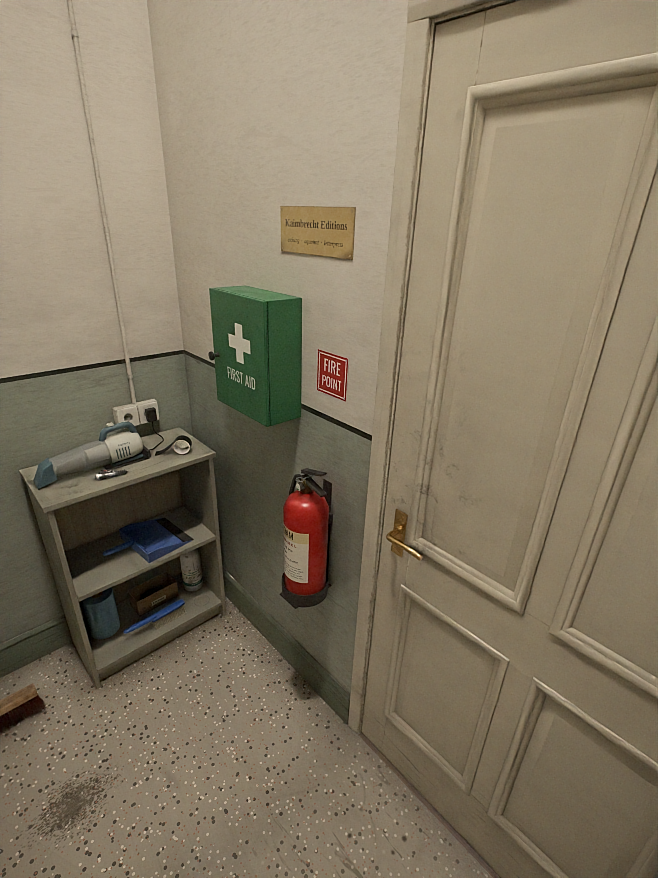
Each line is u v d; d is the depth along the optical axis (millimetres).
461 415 1058
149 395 1983
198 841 1464
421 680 1433
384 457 1260
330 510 1528
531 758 1191
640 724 939
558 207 795
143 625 2097
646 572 853
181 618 2142
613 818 1053
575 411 858
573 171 765
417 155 953
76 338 1712
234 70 1292
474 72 832
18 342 1592
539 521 984
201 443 1970
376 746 1737
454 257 960
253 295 1347
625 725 964
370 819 1536
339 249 1182
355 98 1028
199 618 2222
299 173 1217
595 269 784
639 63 660
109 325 1775
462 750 1385
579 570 941
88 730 1763
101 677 1944
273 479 1752
